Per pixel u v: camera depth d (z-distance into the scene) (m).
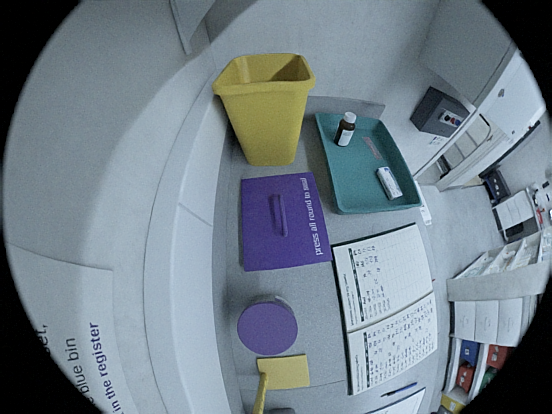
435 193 1.424
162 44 0.117
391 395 0.129
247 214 0.366
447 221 1.249
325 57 0.340
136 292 0.097
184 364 0.079
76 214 0.052
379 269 0.303
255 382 0.194
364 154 0.468
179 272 0.129
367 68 0.357
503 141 0.446
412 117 0.508
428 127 0.461
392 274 0.295
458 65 0.147
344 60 0.344
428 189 1.451
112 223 0.088
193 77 0.230
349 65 0.357
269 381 0.194
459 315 0.616
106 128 0.077
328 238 0.339
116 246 0.089
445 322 0.730
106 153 0.082
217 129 0.278
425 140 0.652
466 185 1.486
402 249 0.320
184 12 0.112
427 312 0.230
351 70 0.373
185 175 0.166
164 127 0.170
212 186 0.249
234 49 0.303
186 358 0.086
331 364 0.215
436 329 0.197
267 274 0.321
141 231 0.126
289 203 0.378
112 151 0.089
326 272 0.320
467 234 1.138
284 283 0.312
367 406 0.126
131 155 0.115
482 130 0.840
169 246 0.127
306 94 0.241
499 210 1.048
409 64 0.305
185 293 0.129
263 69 0.339
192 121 0.213
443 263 1.040
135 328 0.076
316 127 0.511
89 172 0.065
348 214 0.372
